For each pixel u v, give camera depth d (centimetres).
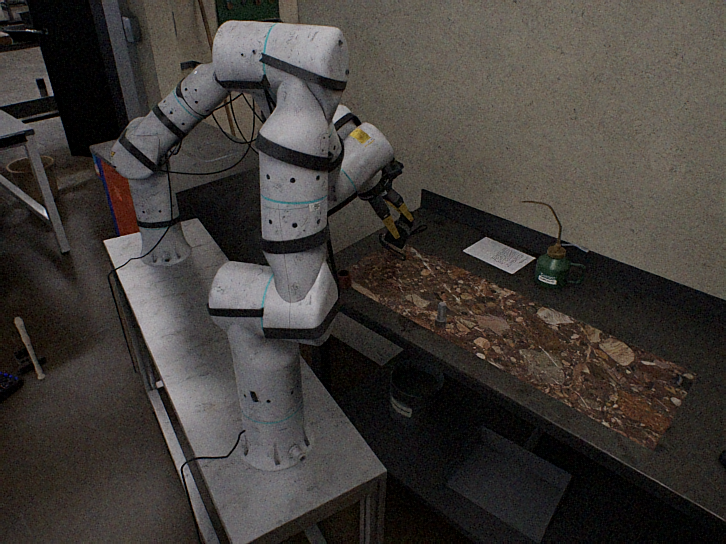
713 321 143.9
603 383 125.2
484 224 181.2
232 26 79.2
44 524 188.6
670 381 125.9
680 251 143.2
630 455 109.1
